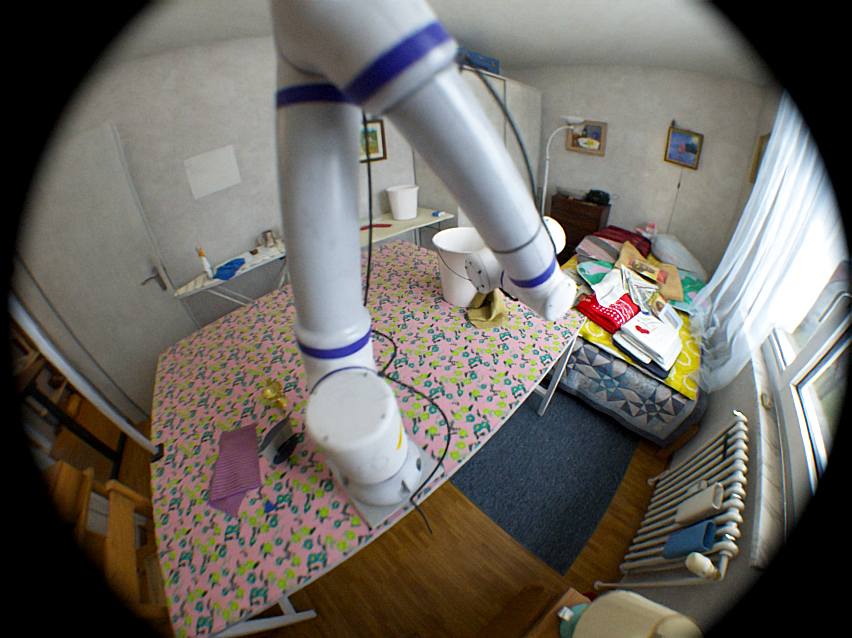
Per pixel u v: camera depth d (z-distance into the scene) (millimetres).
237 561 347
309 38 138
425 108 210
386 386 423
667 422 954
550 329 942
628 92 1621
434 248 2718
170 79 754
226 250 1582
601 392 1233
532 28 1217
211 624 214
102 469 904
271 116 1348
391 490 470
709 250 1730
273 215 1728
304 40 141
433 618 647
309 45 146
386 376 512
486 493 1107
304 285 386
